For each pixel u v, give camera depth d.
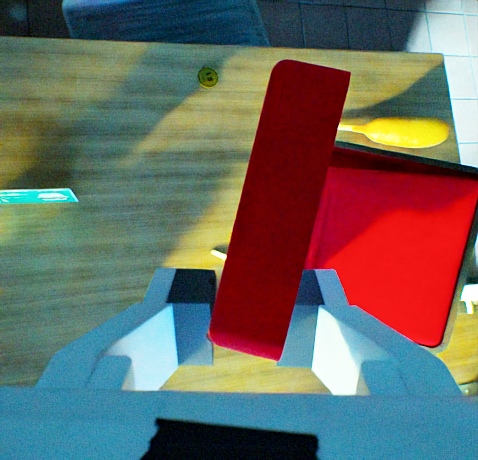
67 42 0.436
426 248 0.112
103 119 0.436
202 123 0.464
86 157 0.428
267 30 1.527
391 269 0.114
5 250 0.398
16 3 1.309
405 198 0.114
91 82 0.438
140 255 0.430
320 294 0.085
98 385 0.061
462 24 1.770
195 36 0.783
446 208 0.112
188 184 0.452
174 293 0.086
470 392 0.511
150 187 0.441
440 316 0.112
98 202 0.425
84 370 0.063
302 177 0.069
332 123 0.069
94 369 0.064
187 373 0.429
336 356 0.079
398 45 1.672
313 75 0.069
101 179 0.429
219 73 0.476
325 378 0.085
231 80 0.479
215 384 0.435
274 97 0.070
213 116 0.468
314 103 0.069
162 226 0.440
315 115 0.069
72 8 0.733
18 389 0.052
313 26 1.580
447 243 0.112
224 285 0.071
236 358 0.444
